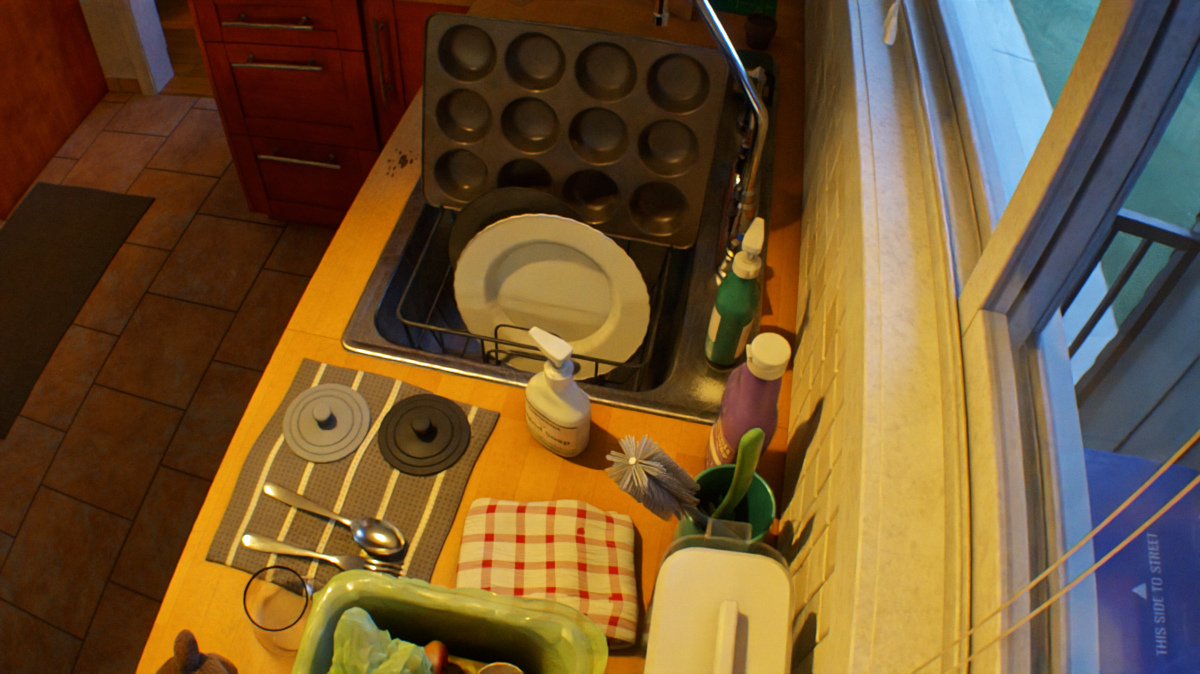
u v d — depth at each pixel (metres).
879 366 0.630
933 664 0.482
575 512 0.860
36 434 1.923
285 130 2.010
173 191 2.504
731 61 1.020
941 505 0.554
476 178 1.156
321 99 1.915
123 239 2.358
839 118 0.983
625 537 0.861
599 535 0.855
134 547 1.763
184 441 1.952
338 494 0.902
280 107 1.958
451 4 1.600
